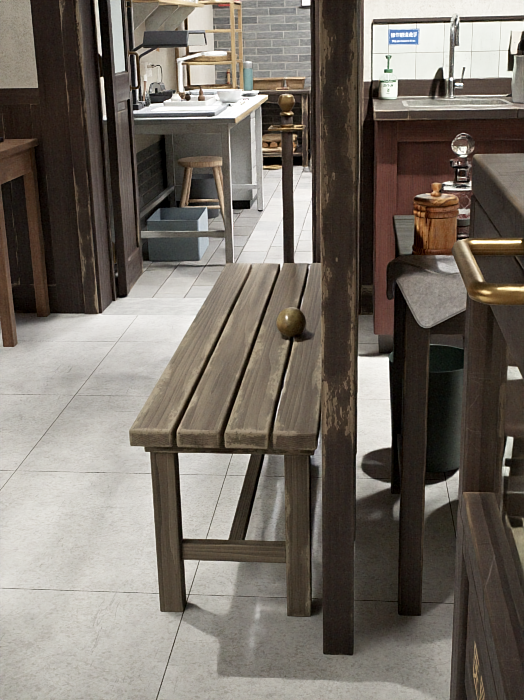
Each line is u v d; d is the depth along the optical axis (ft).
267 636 6.479
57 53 12.972
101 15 13.612
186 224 16.967
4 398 10.859
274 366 7.174
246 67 22.322
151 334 13.033
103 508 8.284
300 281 9.574
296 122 29.810
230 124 16.346
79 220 13.618
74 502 8.403
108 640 6.479
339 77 5.150
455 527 7.826
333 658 6.236
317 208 13.239
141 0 17.444
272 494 8.459
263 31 29.079
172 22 21.951
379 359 11.830
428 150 11.064
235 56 22.943
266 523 7.964
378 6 12.407
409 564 6.531
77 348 12.528
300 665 6.176
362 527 7.862
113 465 9.105
